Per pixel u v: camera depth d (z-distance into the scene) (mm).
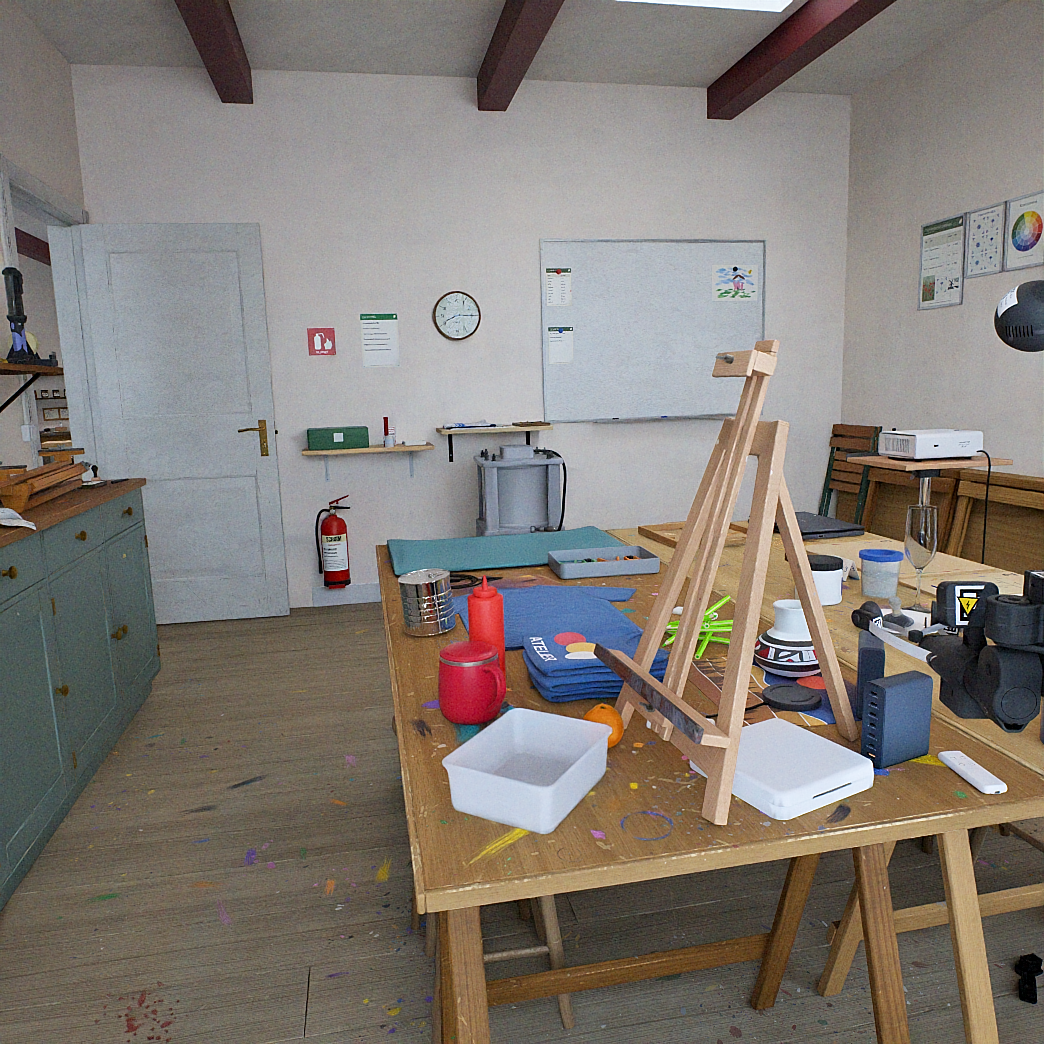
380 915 1854
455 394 4555
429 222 4379
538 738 1085
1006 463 2437
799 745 970
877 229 4571
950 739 1039
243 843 2171
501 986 1375
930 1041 1443
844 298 4922
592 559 2091
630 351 4701
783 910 1396
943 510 4021
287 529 4494
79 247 3976
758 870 1979
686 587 1861
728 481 954
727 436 985
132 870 2057
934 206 4109
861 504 4695
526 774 985
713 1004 1553
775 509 882
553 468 4071
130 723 3000
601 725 1034
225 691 3302
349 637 3985
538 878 777
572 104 4425
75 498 2608
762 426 916
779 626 1284
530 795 934
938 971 1616
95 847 2167
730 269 4738
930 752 1006
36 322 8972
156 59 3919
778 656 1257
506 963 1685
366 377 4446
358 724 2935
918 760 986
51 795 2152
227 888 1972
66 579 2365
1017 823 2141
